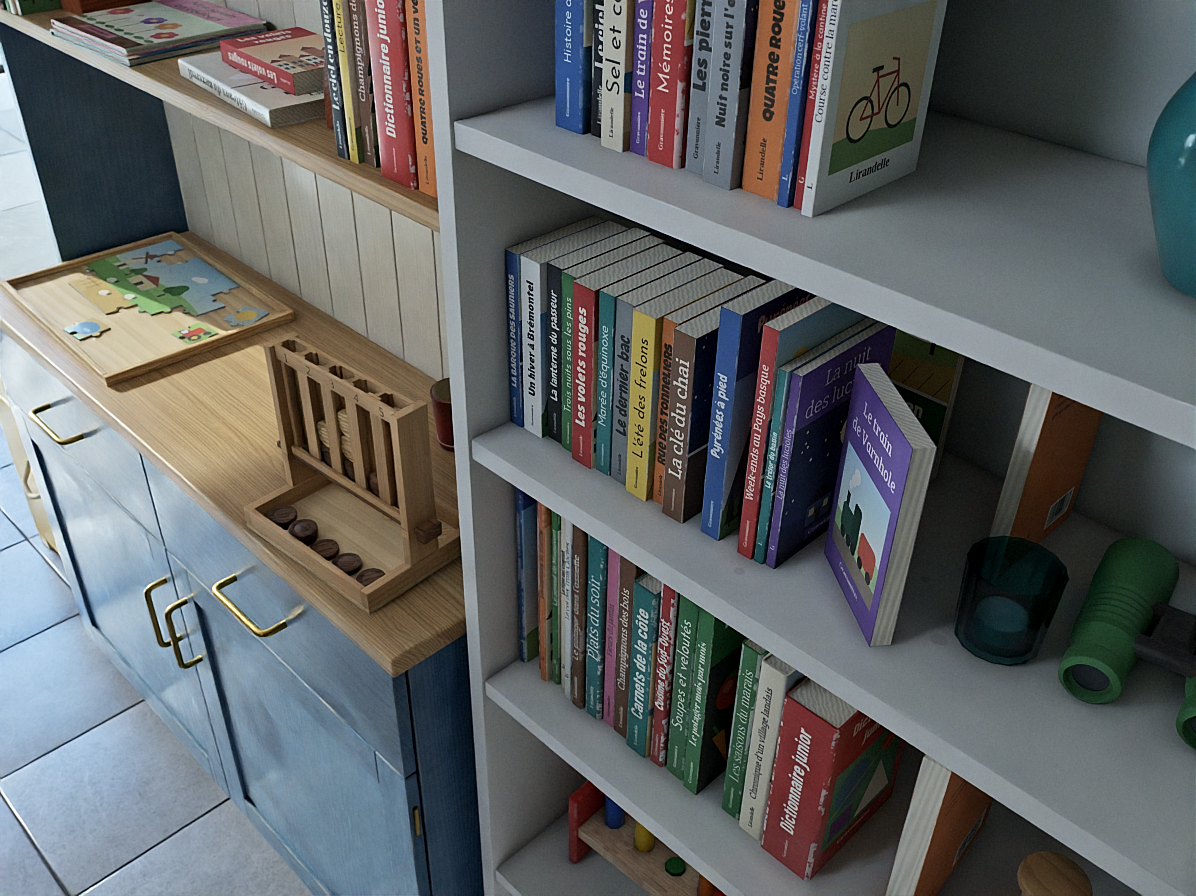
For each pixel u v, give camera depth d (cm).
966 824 98.6
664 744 110.7
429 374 164.9
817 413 83.2
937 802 85.1
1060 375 58.3
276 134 123.2
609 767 112.5
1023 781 72.3
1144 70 78.3
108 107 186.9
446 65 84.1
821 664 80.9
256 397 159.6
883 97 72.3
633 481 96.4
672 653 103.6
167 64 144.5
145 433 151.6
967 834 101.4
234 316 178.1
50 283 187.3
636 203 75.8
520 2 86.6
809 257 67.2
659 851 135.6
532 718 117.6
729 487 89.5
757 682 96.8
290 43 136.3
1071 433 86.0
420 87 103.7
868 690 78.6
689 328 85.1
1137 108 79.6
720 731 107.5
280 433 133.0
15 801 203.4
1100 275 65.8
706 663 99.8
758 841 105.6
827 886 101.7
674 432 89.8
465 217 91.8
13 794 204.7
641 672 107.5
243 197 185.6
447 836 141.1
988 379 97.2
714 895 124.8
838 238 69.6
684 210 72.9
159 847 195.9
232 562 143.4
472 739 135.9
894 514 75.8
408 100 105.6
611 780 111.2
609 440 97.1
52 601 247.3
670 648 103.1
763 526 87.7
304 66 128.4
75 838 197.2
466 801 140.8
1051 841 106.1
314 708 142.9
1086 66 81.0
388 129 109.4
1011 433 97.7
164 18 155.9
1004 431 98.1
